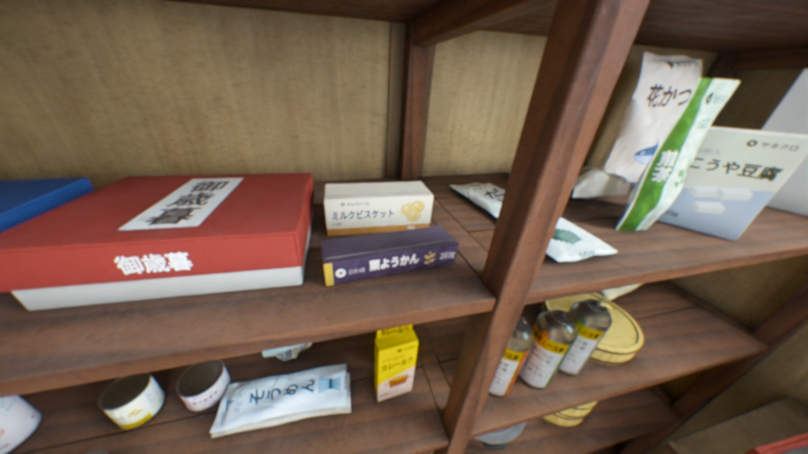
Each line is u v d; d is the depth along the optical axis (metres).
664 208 0.430
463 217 0.482
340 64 0.535
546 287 0.319
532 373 0.551
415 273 0.334
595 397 0.556
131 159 0.530
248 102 0.529
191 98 0.504
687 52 0.710
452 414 0.458
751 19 0.409
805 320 0.632
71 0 0.409
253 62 0.500
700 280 0.854
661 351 0.662
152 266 0.256
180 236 0.251
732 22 0.429
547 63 0.207
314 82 0.539
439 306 0.285
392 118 0.607
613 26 0.175
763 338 0.695
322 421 0.500
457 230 0.437
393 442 0.474
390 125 0.613
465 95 0.625
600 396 0.559
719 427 0.625
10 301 0.271
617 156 0.639
